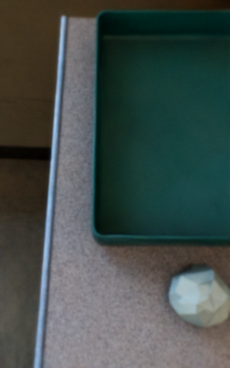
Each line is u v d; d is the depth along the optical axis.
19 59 0.987
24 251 1.455
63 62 0.552
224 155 0.516
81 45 0.558
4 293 1.419
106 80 0.542
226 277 0.482
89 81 0.545
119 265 0.485
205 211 0.498
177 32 0.552
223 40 0.557
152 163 0.513
